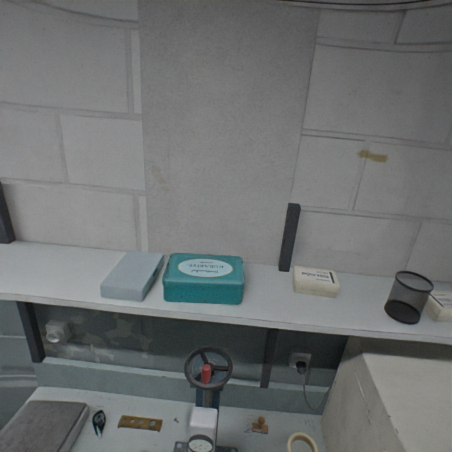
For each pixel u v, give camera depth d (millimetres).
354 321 669
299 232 841
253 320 649
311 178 776
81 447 941
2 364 1129
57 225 873
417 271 872
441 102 685
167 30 653
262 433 1016
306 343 1008
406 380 708
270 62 669
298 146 742
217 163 770
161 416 1041
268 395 1059
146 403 1081
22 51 692
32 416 949
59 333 1002
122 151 773
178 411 1064
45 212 857
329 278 753
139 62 685
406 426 608
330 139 734
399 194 781
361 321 670
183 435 988
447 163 741
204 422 646
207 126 734
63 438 895
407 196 782
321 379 1076
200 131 740
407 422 615
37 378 1089
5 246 838
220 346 1031
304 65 668
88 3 645
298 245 858
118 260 822
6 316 1033
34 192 833
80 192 826
